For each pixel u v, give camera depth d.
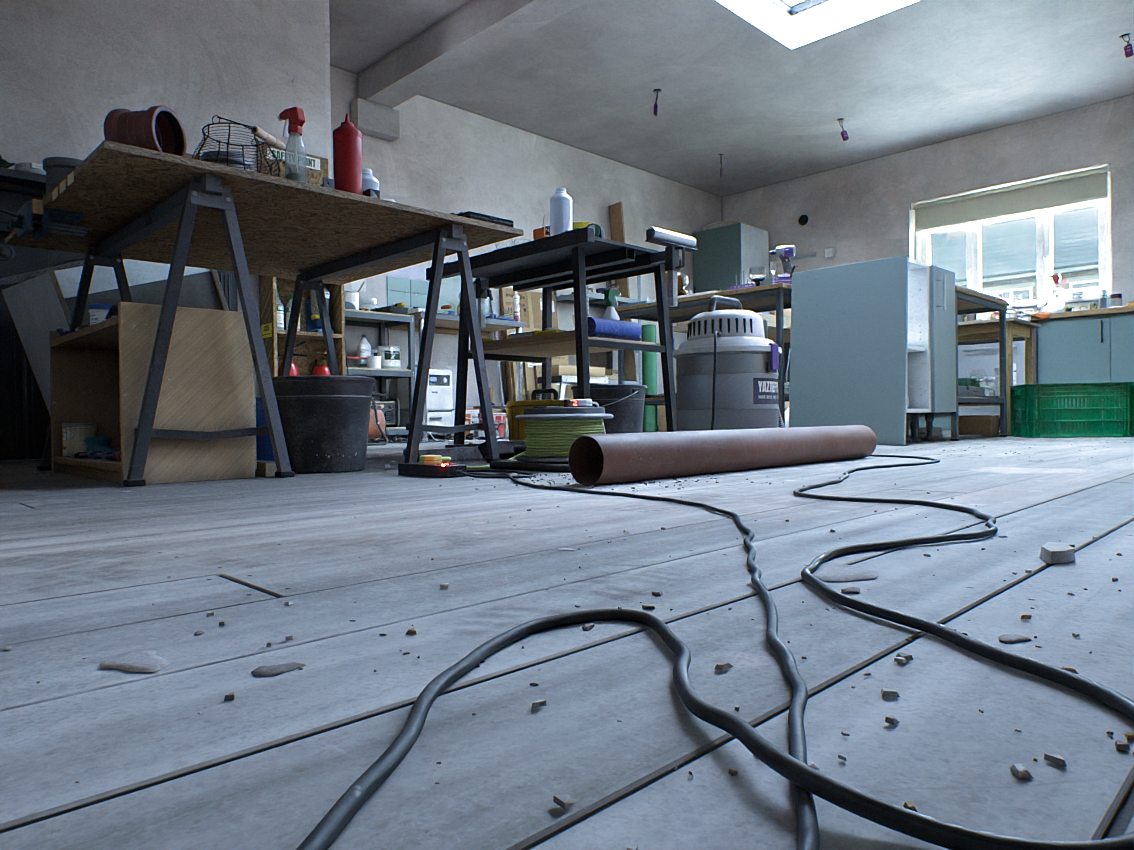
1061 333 5.920
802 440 2.181
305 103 4.227
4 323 3.251
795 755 0.306
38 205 2.097
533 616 0.555
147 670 0.440
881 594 0.611
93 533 1.014
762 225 8.415
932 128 6.731
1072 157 6.338
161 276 2.992
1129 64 5.514
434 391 5.628
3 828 0.272
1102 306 5.715
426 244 2.460
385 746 0.338
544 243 2.790
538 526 1.027
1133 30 5.019
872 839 0.257
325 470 2.144
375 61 5.341
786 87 5.857
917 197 7.235
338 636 0.510
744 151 7.267
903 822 0.252
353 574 0.719
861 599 0.595
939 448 3.173
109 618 0.567
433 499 1.397
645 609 0.570
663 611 0.563
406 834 0.265
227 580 0.700
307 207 2.160
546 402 3.127
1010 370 4.682
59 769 0.316
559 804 0.281
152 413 1.792
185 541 0.931
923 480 1.651
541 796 0.291
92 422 2.389
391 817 0.277
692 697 0.364
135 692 0.407
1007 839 0.240
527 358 3.449
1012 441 3.825
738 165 7.672
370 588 0.658
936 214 7.171
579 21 4.842
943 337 3.820
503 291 6.432
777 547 0.832
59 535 0.998
